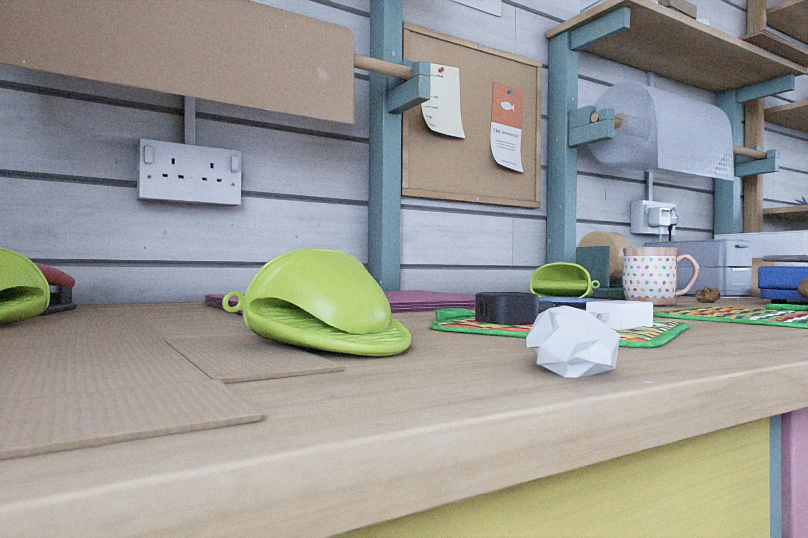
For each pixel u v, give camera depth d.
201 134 0.864
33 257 0.749
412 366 0.307
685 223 1.581
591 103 1.361
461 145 1.128
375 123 0.993
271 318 0.356
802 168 1.964
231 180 0.854
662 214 1.403
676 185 1.558
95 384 0.242
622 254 1.059
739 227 1.618
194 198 0.825
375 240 0.989
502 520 0.243
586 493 0.273
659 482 0.305
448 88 1.108
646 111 1.480
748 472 0.356
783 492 0.395
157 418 0.188
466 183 1.135
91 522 0.136
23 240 0.743
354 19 1.008
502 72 1.187
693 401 0.277
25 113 0.744
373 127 1.000
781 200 1.884
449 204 1.127
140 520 0.142
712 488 0.334
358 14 1.015
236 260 0.894
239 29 0.718
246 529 0.156
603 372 0.296
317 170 0.969
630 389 0.255
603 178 1.387
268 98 0.737
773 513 0.382
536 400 0.231
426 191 1.075
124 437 0.173
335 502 0.171
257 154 0.912
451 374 0.285
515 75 1.208
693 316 0.619
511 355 0.350
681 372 0.299
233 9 0.717
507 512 0.245
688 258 0.845
